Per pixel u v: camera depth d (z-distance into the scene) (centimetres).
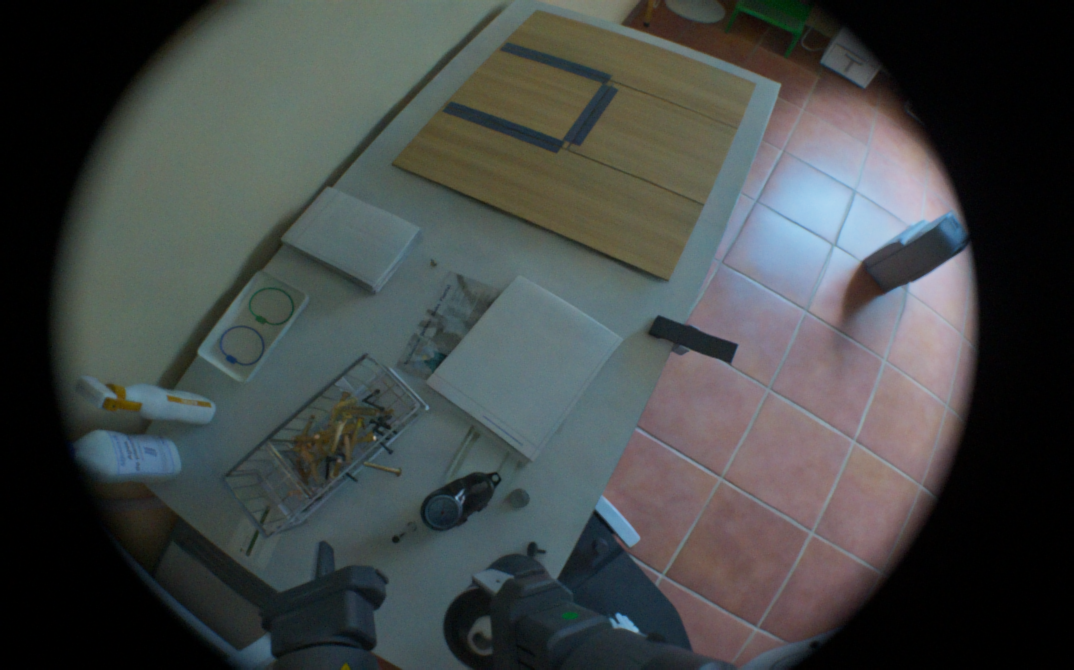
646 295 70.8
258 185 66.6
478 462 62.0
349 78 71.7
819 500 135.6
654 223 74.0
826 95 202.7
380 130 88.1
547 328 68.0
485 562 57.3
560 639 20.9
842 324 157.8
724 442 143.7
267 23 51.0
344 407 60.2
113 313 52.4
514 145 80.4
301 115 66.8
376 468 58.6
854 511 133.6
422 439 63.3
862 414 145.5
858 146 190.1
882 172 184.7
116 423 60.1
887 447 140.7
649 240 72.9
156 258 55.5
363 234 72.0
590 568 114.3
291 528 53.8
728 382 150.9
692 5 223.0
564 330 67.8
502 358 66.5
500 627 24.1
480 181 77.5
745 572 128.6
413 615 54.8
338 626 29.4
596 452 62.3
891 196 179.7
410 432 63.6
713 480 139.4
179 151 50.5
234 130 56.8
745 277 165.2
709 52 212.2
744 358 153.8
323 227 72.7
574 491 60.5
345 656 26.9
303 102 65.6
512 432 62.6
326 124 73.2
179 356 68.1
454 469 61.7
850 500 135.0
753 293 162.7
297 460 56.6
